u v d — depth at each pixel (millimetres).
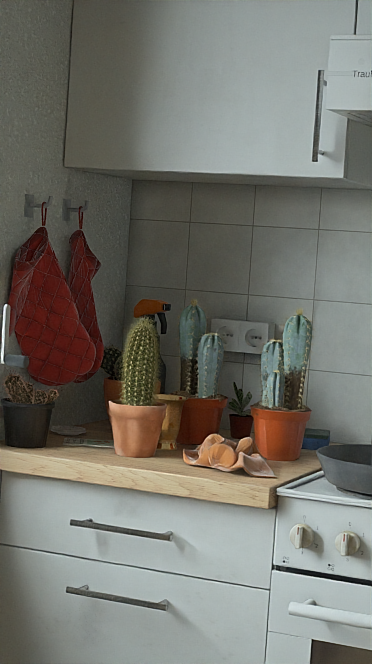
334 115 2484
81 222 2738
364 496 2260
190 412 2661
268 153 2539
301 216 2856
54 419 2780
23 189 2589
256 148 2548
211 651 2344
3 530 2508
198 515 2346
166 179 2931
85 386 2894
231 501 2277
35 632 2487
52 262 2604
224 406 2687
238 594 2320
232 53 2562
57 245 2730
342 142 2479
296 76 2512
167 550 2372
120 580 2412
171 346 2988
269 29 2530
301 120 2510
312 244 2848
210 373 2661
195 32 2591
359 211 2805
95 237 2879
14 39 2514
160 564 2379
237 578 2320
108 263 2945
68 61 2708
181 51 2604
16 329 2599
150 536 2336
